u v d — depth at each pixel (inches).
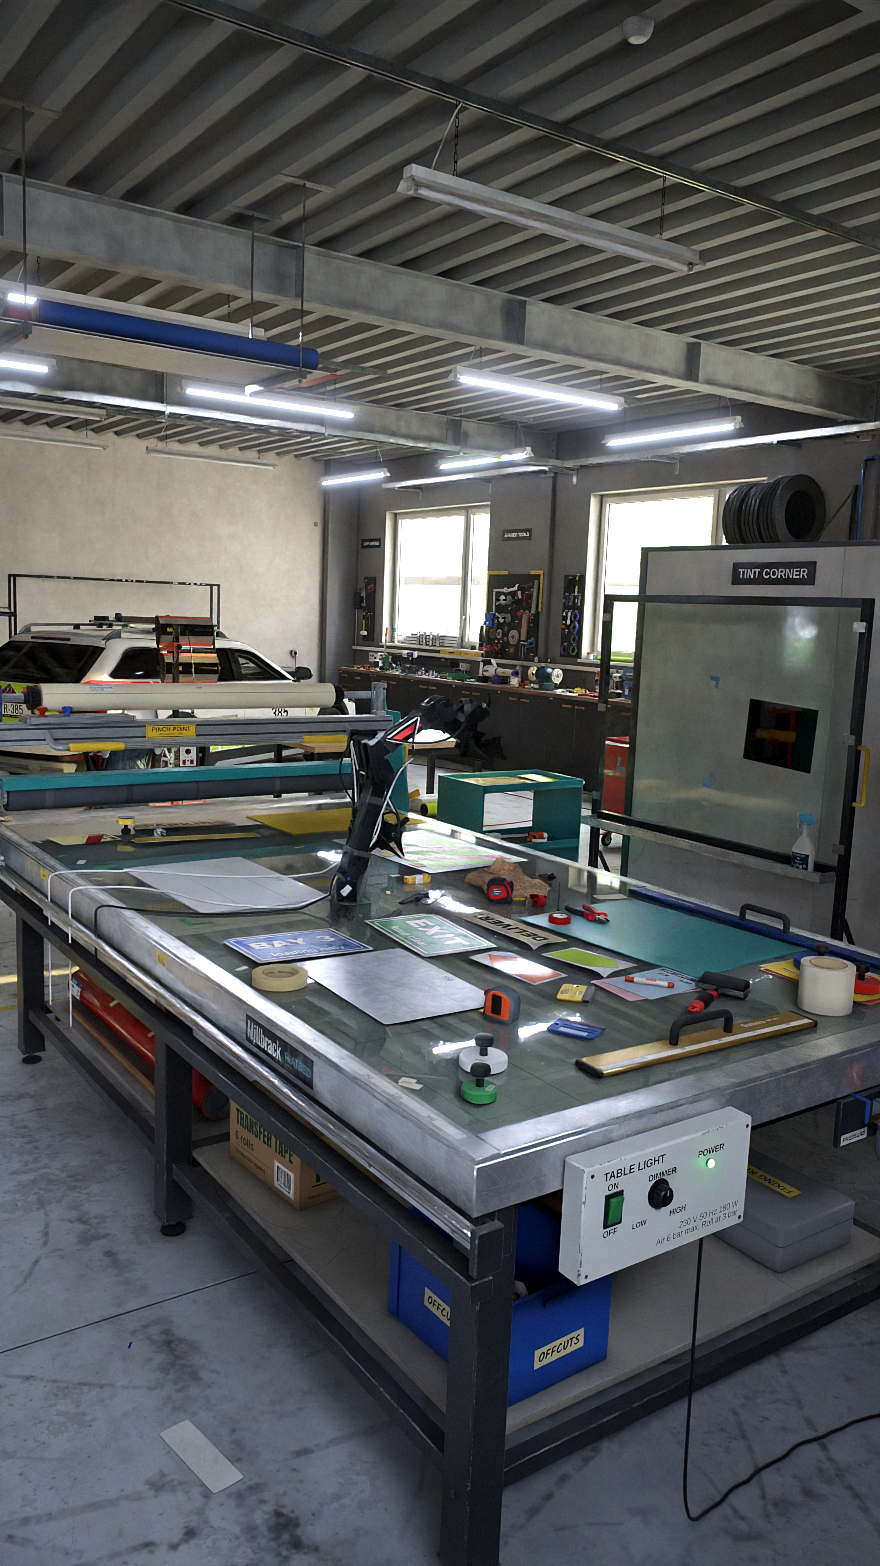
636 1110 77.82
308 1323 98.60
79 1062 149.30
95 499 558.68
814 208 217.64
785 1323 99.43
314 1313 98.19
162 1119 122.72
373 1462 93.10
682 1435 97.62
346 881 125.49
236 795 182.09
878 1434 98.66
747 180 205.29
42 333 197.30
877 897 203.86
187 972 106.31
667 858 245.46
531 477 509.38
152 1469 91.36
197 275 242.52
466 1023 94.18
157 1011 111.08
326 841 165.35
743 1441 97.18
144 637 396.26
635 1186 75.35
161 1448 93.67
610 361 309.36
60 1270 117.94
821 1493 91.66
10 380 371.16
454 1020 94.77
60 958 219.99
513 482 519.89
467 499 552.95
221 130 199.61
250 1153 120.34
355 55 163.17
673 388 391.81
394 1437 96.02
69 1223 126.89
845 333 311.03
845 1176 145.09
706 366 329.66
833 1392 103.88
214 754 416.98
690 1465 94.17
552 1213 114.75
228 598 605.39
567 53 161.80
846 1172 146.17
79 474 552.63
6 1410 97.30
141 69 175.77
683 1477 85.26
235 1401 99.59
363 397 433.55
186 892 130.58
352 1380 102.93
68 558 555.55
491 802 423.41
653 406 428.67
